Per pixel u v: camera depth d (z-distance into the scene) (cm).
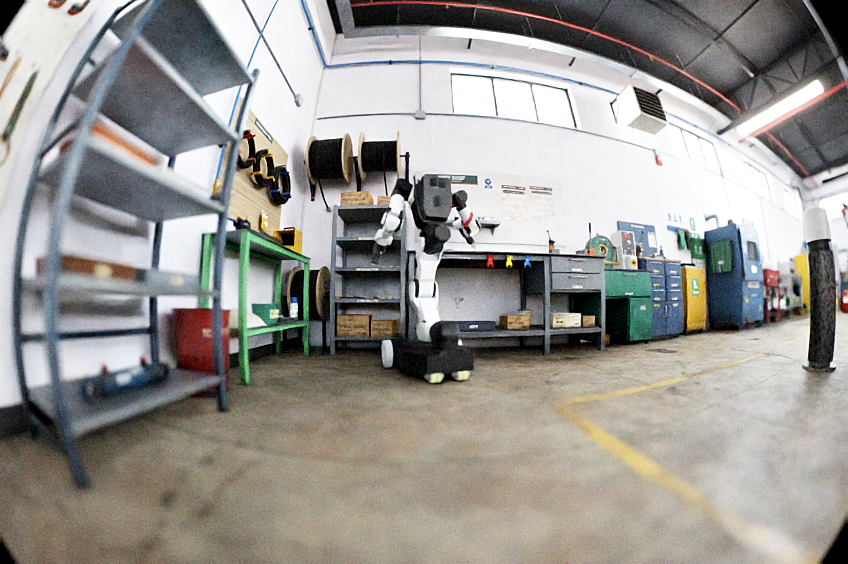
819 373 48.4
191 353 110.0
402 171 326.1
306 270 253.8
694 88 313.8
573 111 345.0
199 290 90.5
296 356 245.6
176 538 29.8
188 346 109.7
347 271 272.6
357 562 37.0
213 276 102.7
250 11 135.6
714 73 248.1
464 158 328.1
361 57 335.0
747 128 254.0
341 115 329.2
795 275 269.2
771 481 23.3
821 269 54.2
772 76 139.5
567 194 328.2
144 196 72.5
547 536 41.2
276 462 70.0
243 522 41.9
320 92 331.0
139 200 74.6
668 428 73.7
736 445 46.0
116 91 49.5
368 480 66.4
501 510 52.3
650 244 324.3
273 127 227.1
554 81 337.9
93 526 18.9
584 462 67.2
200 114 81.2
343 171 279.2
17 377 25.9
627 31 260.2
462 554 39.5
